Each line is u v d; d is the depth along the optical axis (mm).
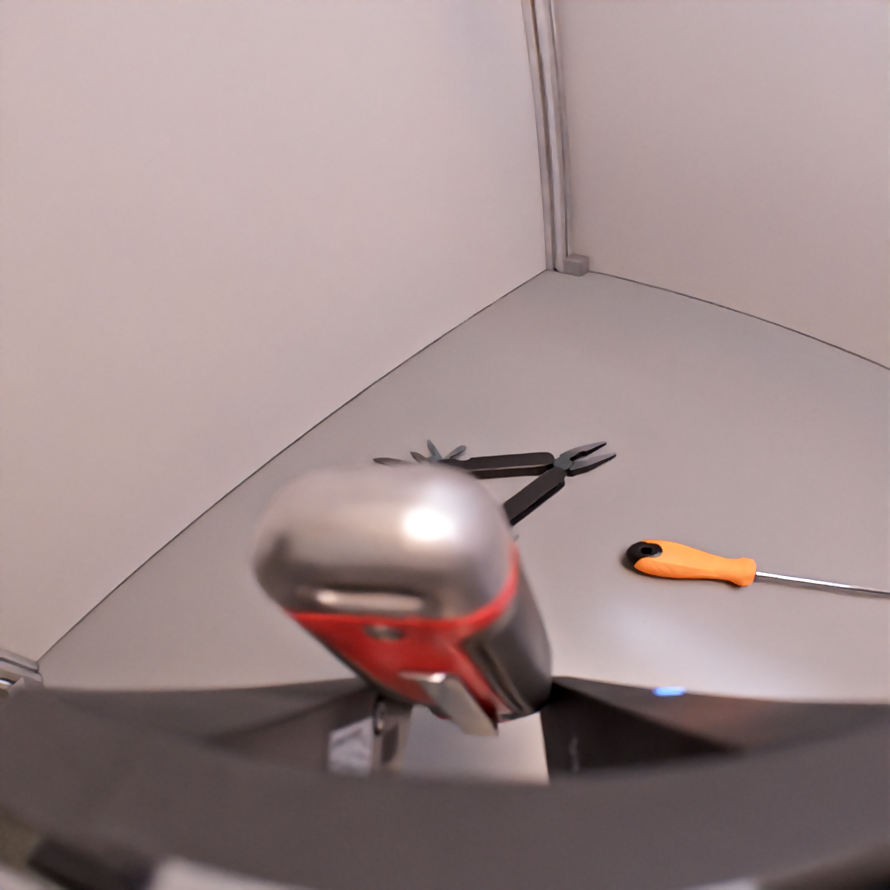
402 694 71
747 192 380
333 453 438
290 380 416
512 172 474
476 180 443
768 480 335
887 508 289
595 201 521
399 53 285
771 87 270
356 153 327
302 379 426
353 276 404
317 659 298
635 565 296
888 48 171
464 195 444
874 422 351
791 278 419
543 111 432
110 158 198
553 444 401
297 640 310
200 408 357
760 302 471
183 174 241
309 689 57
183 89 201
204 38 183
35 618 302
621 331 503
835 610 250
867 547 273
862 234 320
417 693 68
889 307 350
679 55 299
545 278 619
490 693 62
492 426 428
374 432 449
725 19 239
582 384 449
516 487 376
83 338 252
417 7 260
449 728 254
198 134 230
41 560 292
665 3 257
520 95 406
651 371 448
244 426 402
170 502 376
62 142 170
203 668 301
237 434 400
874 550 270
